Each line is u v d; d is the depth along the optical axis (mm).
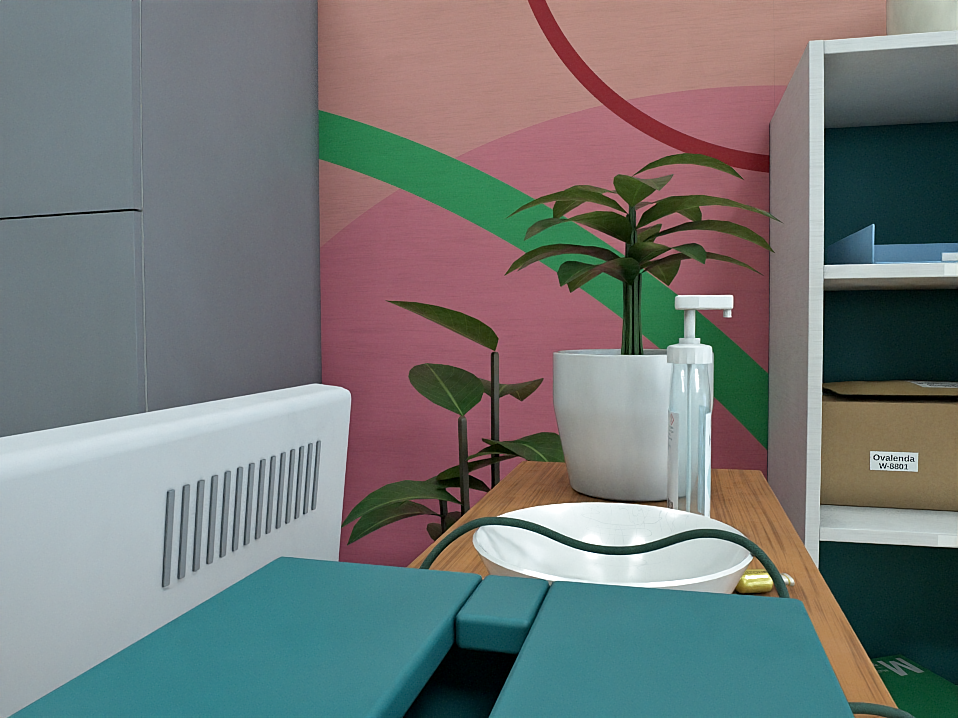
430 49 1629
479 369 1631
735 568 318
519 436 1614
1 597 244
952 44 973
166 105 1189
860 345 1415
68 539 271
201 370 1286
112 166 1128
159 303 1178
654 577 405
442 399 1200
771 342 1426
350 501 1727
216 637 119
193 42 1253
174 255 1213
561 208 821
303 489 452
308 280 1666
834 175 1414
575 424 694
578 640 118
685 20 1485
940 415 1115
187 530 339
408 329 1670
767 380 1475
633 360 657
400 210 1663
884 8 1388
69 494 269
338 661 111
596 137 1543
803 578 474
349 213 1696
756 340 1477
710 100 1480
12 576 247
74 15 1136
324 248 1716
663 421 660
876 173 1394
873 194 1397
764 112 1454
